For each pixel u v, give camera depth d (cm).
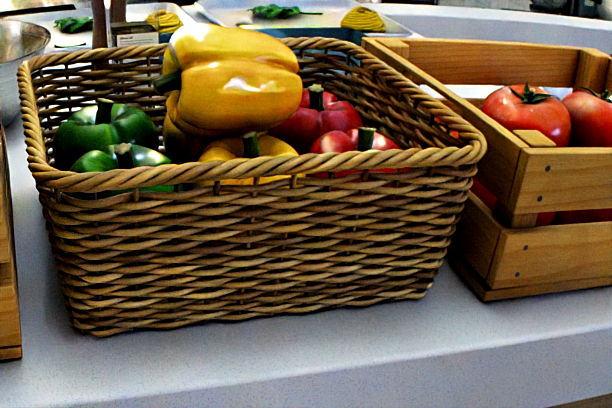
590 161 36.6
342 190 38.7
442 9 111.7
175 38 43.9
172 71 46.9
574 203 38.7
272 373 41.9
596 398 50.7
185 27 43.7
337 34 82.0
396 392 43.5
